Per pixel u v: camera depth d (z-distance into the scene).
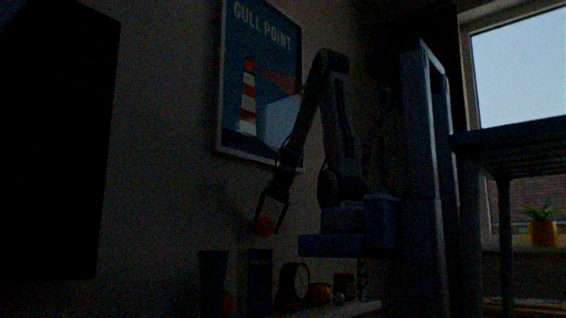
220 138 1.190
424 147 0.910
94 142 0.834
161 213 1.026
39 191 0.738
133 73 1.015
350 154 0.937
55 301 0.801
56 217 0.756
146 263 0.973
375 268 1.967
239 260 1.111
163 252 1.016
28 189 0.724
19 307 0.751
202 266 0.951
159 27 1.100
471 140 0.725
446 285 0.812
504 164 0.922
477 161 0.735
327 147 0.969
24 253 0.706
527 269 1.710
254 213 1.311
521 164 0.921
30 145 0.736
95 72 0.857
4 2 0.733
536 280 1.682
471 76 2.127
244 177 1.295
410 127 0.940
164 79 1.090
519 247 1.710
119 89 0.977
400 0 2.266
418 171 0.910
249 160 1.301
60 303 0.808
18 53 0.740
